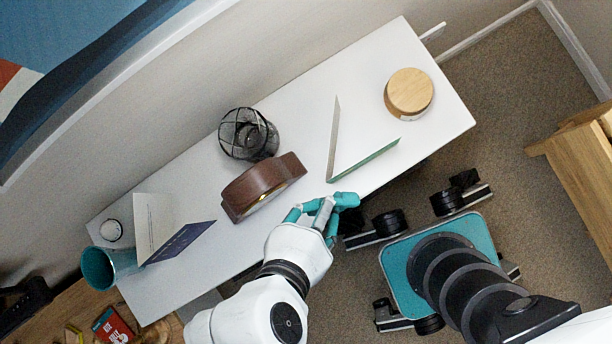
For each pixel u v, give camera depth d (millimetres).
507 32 1724
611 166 951
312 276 514
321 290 1568
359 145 884
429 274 975
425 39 1217
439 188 1632
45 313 1032
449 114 897
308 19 685
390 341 1546
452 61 1700
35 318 1025
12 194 488
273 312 410
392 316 1329
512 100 1686
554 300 472
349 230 1504
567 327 367
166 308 823
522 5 1642
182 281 833
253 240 852
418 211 1619
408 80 810
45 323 1026
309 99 894
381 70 906
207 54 582
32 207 577
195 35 517
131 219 847
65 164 555
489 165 1649
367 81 902
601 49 1519
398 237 1269
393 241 1225
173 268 837
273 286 441
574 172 1161
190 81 621
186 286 832
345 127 888
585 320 344
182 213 854
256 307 402
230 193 736
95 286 666
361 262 1587
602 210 1109
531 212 1628
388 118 893
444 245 1076
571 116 1579
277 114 888
